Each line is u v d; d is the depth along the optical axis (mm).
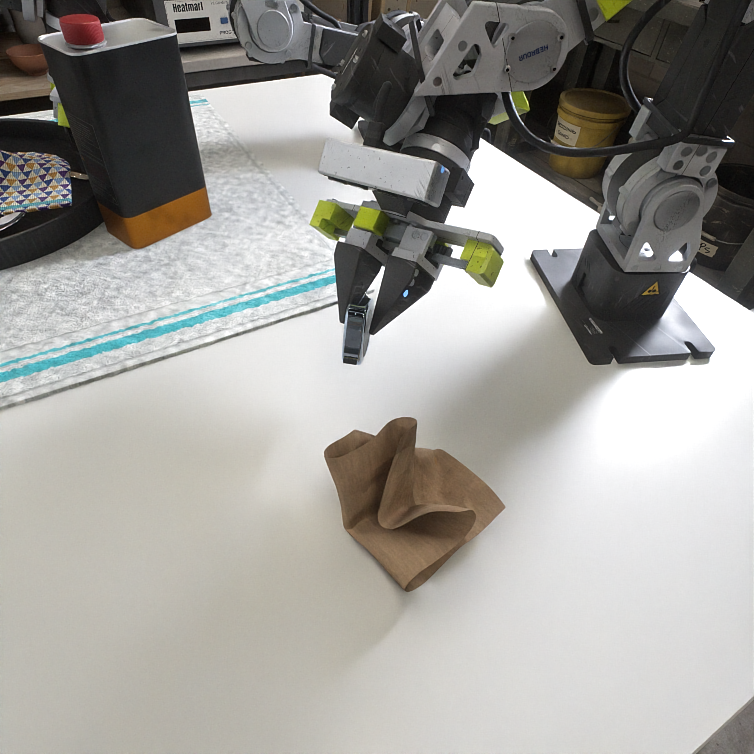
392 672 314
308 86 963
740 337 541
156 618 328
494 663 320
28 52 1448
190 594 339
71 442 413
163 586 341
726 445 444
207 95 910
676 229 461
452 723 298
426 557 337
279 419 439
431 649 324
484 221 672
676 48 1460
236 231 619
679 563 370
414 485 394
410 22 357
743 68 375
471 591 349
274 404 449
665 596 354
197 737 287
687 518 395
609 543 378
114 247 585
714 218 1654
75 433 419
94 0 531
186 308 522
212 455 411
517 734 296
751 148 1898
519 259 617
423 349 505
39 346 476
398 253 399
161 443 417
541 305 560
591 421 455
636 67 2156
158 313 514
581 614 343
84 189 646
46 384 446
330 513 383
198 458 409
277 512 381
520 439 437
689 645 333
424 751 288
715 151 413
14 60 1385
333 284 560
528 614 341
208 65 1494
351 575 352
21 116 814
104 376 459
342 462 337
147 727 289
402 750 288
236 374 471
